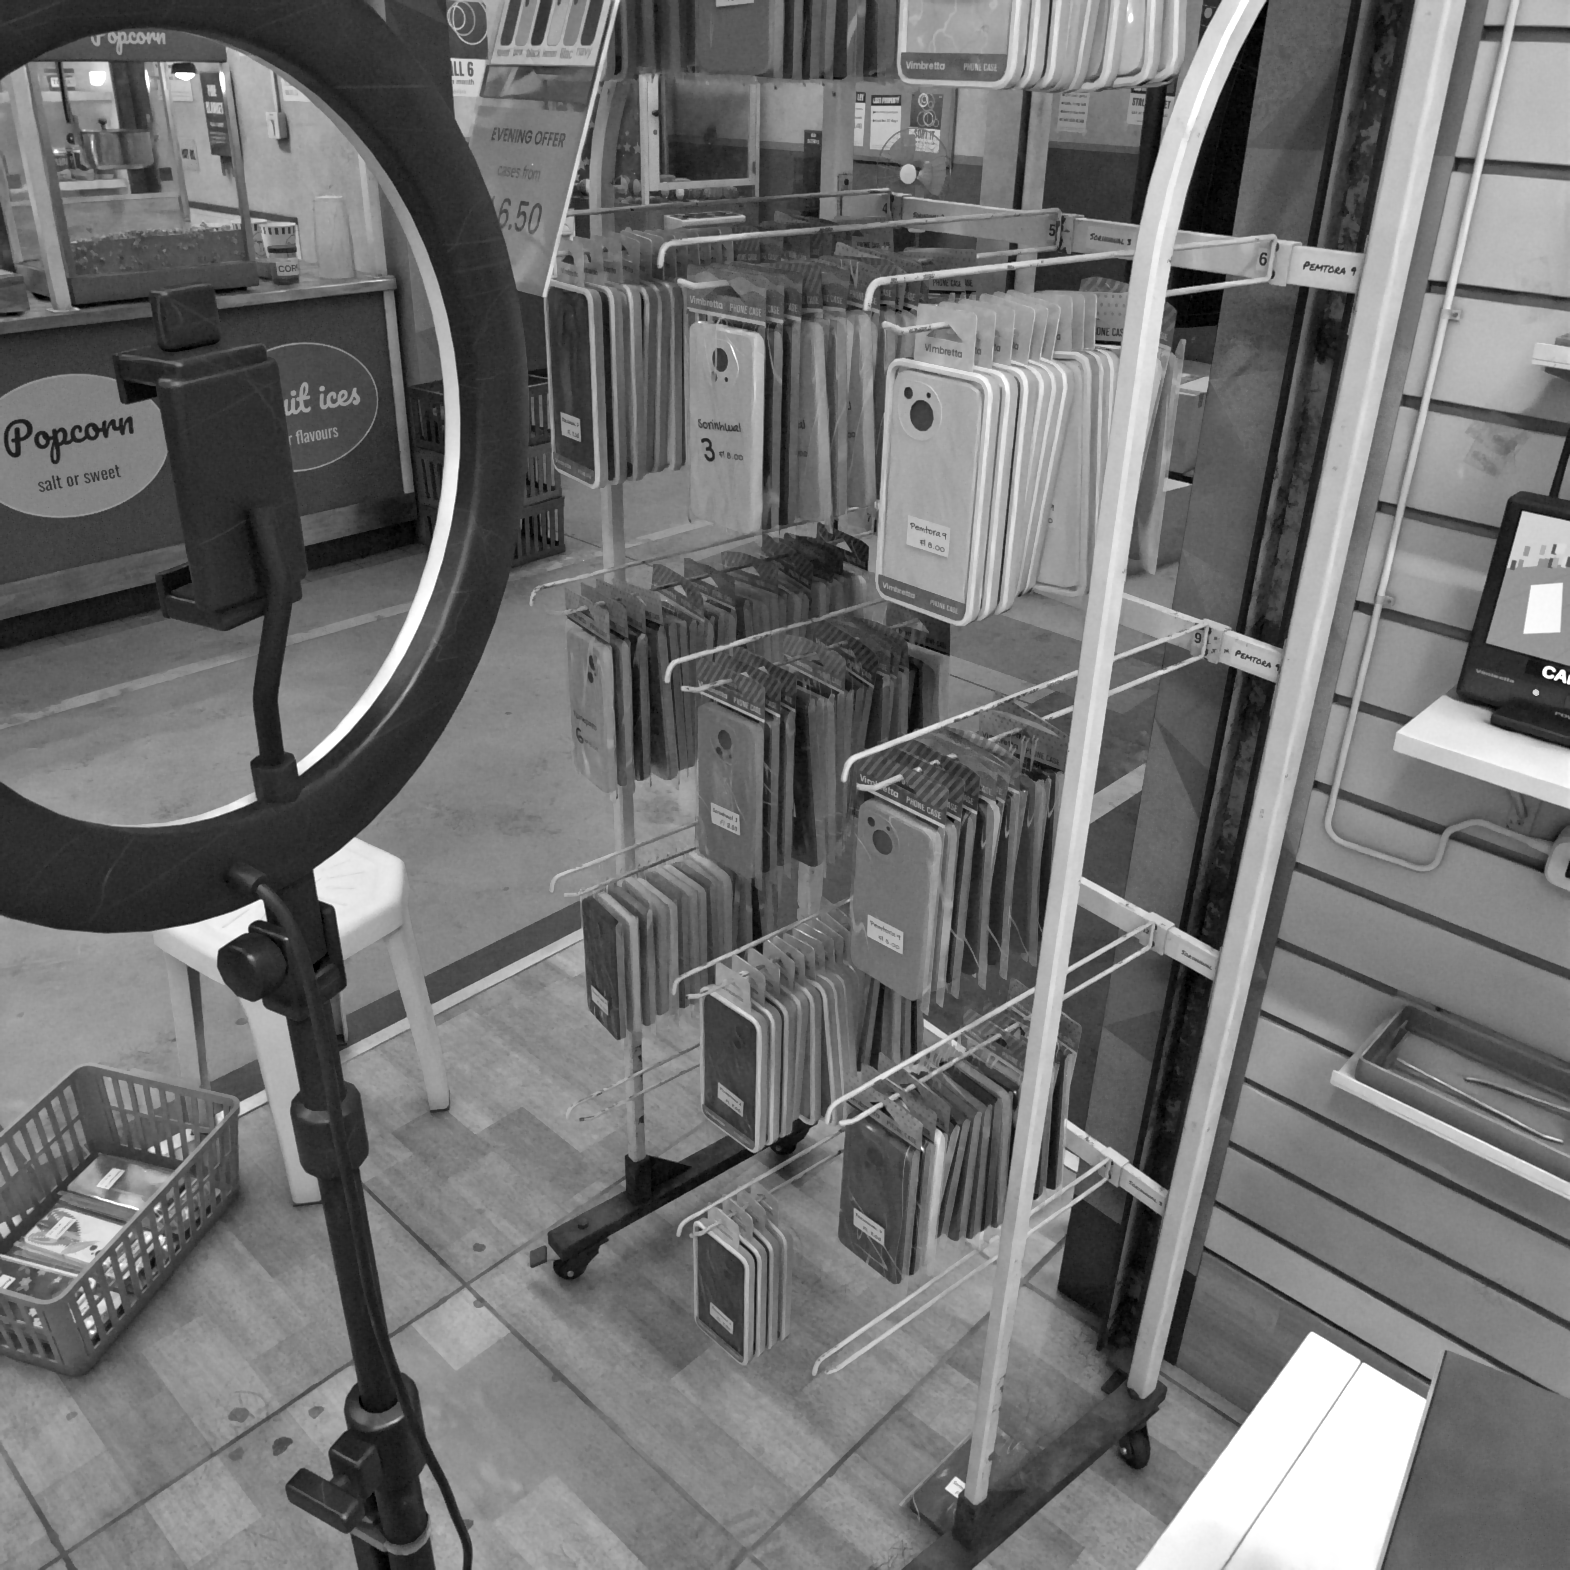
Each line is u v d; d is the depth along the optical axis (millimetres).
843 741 1295
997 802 1109
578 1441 1711
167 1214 1880
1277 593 1363
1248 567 1315
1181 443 4837
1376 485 1262
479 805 3166
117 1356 1801
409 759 465
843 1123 1195
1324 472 1136
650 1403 1763
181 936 1907
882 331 1133
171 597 385
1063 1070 1337
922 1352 1844
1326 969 1470
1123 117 8111
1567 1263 1383
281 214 4899
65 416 3812
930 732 1139
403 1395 505
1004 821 1109
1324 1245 1592
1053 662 4008
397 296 4447
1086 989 2586
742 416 1087
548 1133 2206
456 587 471
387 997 2511
